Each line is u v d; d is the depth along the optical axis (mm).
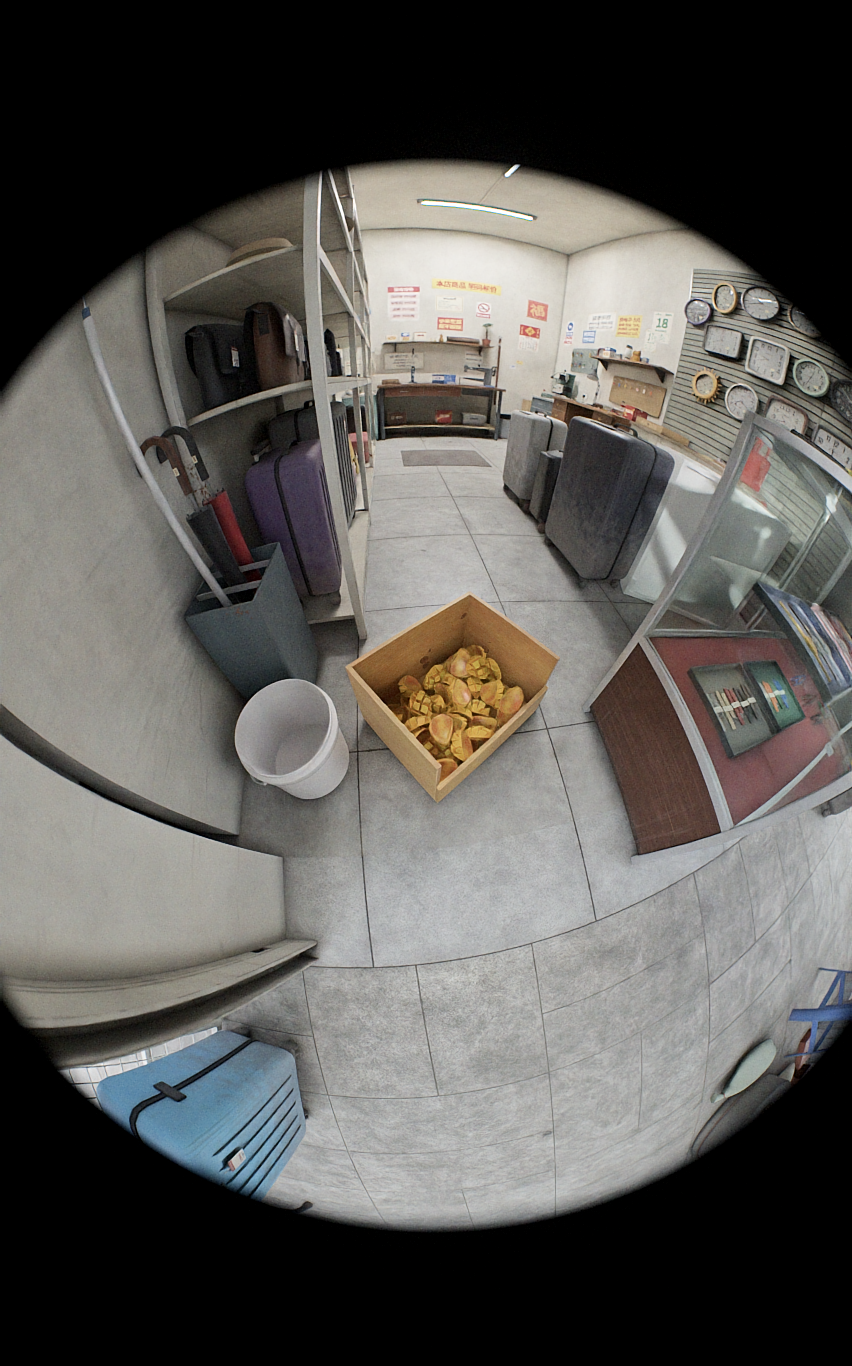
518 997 514
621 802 796
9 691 125
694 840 477
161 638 494
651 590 1293
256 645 671
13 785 83
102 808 207
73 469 160
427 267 1231
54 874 104
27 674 159
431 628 860
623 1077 293
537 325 1962
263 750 779
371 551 1461
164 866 290
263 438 889
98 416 155
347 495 1175
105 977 101
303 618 910
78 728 261
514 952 585
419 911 648
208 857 402
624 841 731
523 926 623
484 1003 509
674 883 640
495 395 2933
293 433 801
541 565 1433
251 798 784
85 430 144
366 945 593
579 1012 467
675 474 804
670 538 1036
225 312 276
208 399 373
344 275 546
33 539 130
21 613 138
